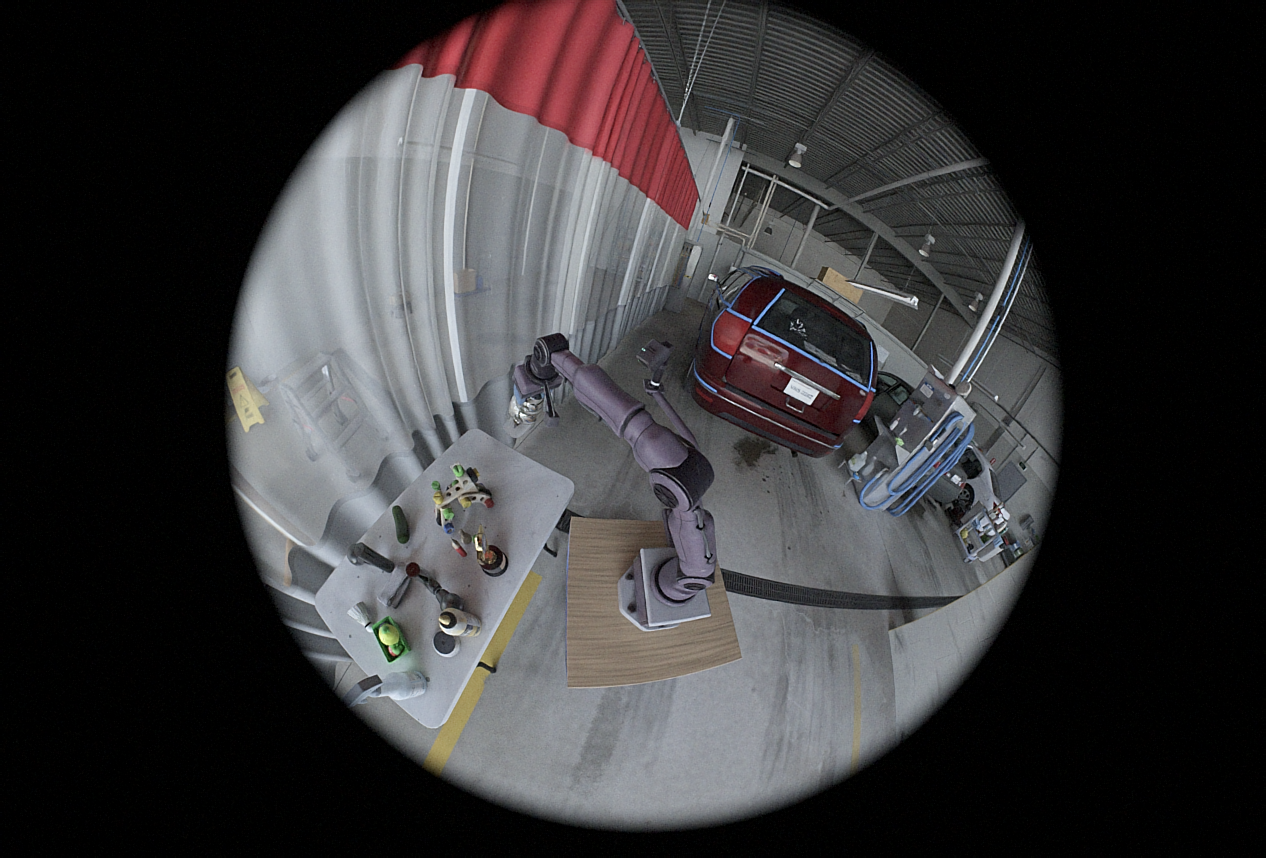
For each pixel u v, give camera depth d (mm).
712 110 3860
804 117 2666
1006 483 2476
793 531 1827
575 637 491
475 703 488
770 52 1310
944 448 1526
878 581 1461
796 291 1700
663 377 3265
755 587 1373
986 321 1019
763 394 1999
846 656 919
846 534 1898
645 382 739
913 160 1757
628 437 314
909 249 4893
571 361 365
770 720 629
